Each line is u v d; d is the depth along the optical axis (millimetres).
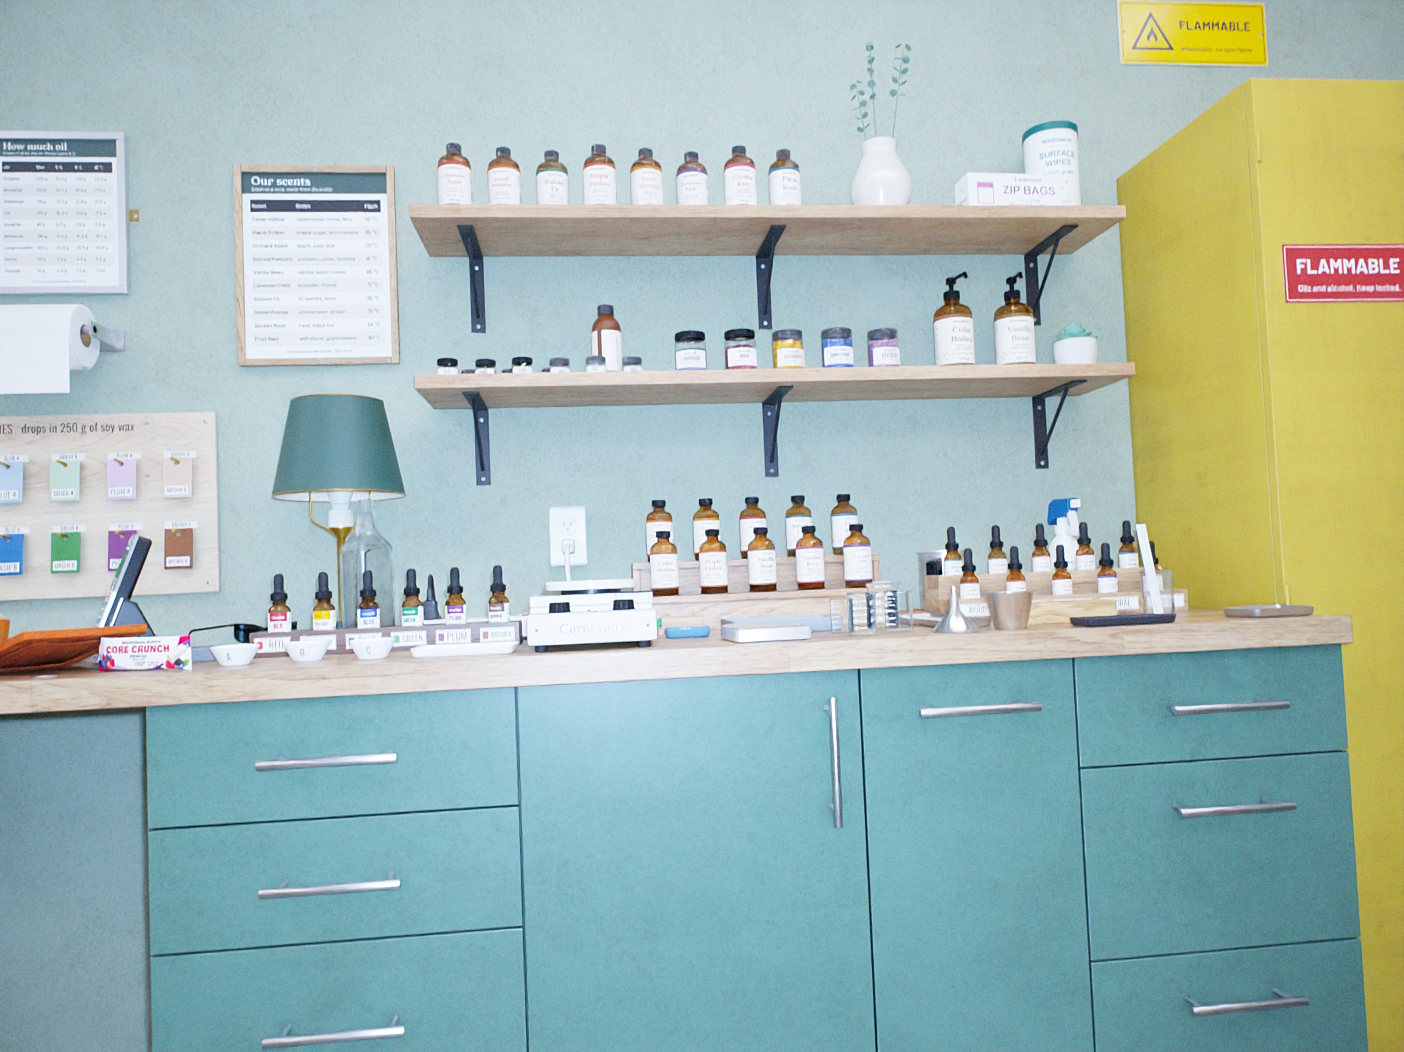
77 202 1880
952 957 1329
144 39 1918
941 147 2091
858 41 2081
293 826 1242
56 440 1852
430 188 1967
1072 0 2139
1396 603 1681
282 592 1483
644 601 1405
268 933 1234
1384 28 2221
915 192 2080
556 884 1275
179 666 1262
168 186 1911
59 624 1854
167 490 1853
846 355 1856
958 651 1327
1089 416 2101
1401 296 1707
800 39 2067
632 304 2002
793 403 2031
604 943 1279
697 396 1917
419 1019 1249
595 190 1832
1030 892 1345
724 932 1297
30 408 1865
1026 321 1959
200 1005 1221
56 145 1881
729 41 2049
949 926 1331
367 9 1969
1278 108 1697
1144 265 2034
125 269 1878
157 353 1895
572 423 1978
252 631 1833
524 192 1988
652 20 2033
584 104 2009
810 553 1746
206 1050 1219
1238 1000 1372
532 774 1278
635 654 1279
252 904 1233
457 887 1261
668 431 1999
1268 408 1681
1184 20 2162
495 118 1988
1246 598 1755
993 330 2086
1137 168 2047
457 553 1942
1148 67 2152
